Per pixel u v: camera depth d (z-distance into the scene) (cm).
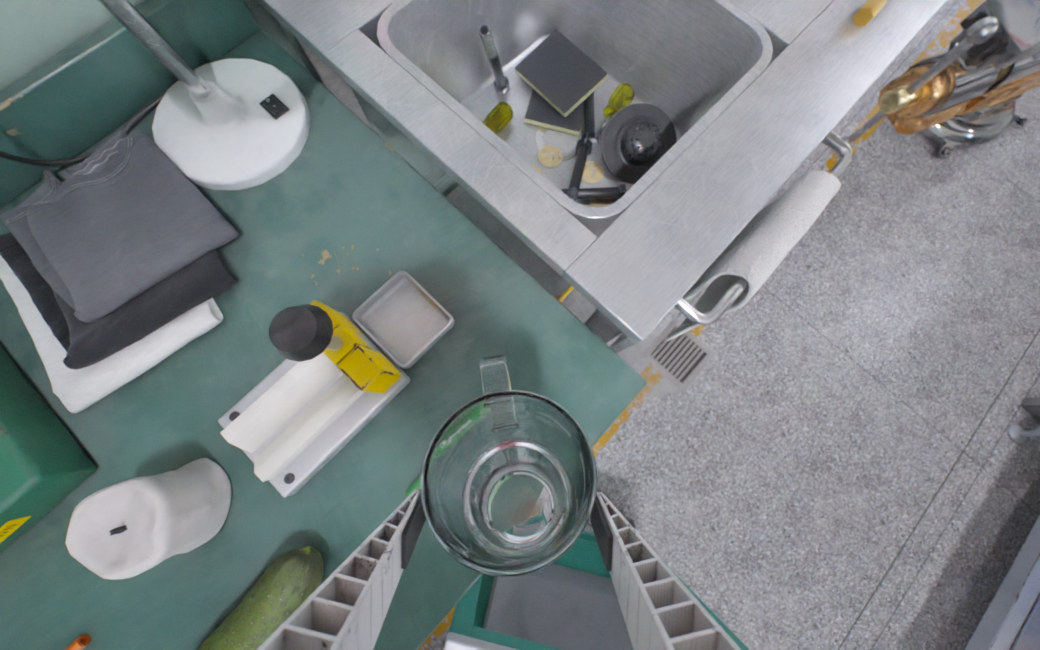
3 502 30.4
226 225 39.1
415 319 39.5
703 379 120.0
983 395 122.0
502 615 75.9
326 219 42.0
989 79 110.8
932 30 154.9
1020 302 129.6
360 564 12.5
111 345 35.0
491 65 52.8
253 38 46.9
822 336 124.5
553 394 38.6
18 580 33.4
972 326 127.0
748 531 110.6
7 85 36.6
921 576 109.5
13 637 32.5
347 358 31.3
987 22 92.7
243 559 34.4
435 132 39.1
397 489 36.1
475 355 39.2
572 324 40.3
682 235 37.5
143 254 36.1
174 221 38.5
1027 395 122.4
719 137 40.1
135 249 36.2
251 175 41.3
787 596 107.2
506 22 55.4
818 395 120.2
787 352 122.9
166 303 36.3
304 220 41.8
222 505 34.2
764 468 114.7
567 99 57.2
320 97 45.4
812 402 119.6
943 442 118.2
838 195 136.4
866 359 123.3
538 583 77.4
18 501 30.9
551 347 39.6
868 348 124.1
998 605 92.5
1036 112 147.5
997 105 131.2
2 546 33.1
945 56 102.4
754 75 42.1
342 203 42.4
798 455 115.9
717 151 39.8
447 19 47.9
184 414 37.0
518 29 58.1
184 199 39.2
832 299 127.5
